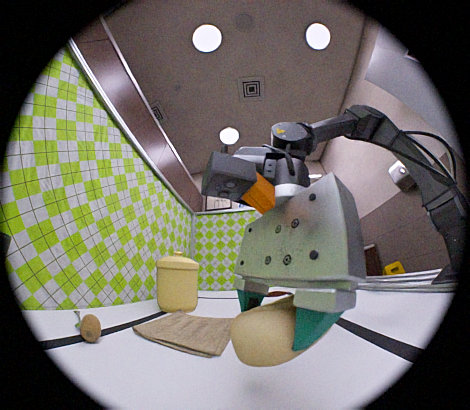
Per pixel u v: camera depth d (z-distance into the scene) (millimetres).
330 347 102
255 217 1078
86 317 91
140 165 502
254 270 118
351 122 174
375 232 950
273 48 646
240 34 542
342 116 181
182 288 367
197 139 1646
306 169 145
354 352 70
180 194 1301
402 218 600
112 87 372
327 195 74
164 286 354
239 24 455
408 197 526
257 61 781
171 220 771
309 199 88
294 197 110
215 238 1037
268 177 149
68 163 172
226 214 1119
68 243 170
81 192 222
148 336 150
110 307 235
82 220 223
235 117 1390
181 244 863
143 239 496
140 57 566
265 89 1058
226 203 1907
